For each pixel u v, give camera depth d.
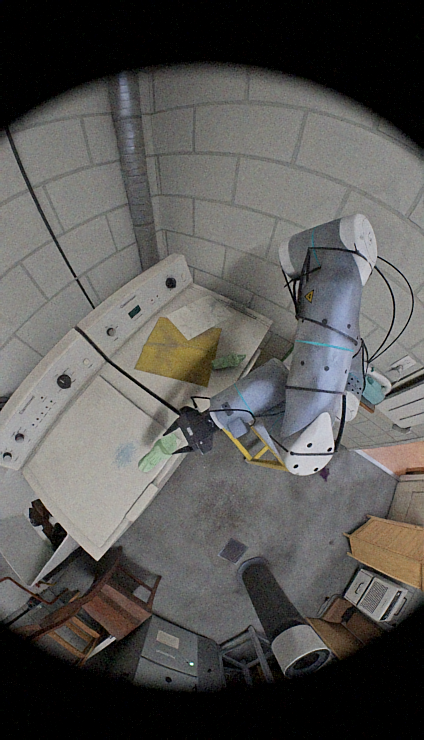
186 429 0.340
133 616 0.509
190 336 0.819
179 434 0.631
